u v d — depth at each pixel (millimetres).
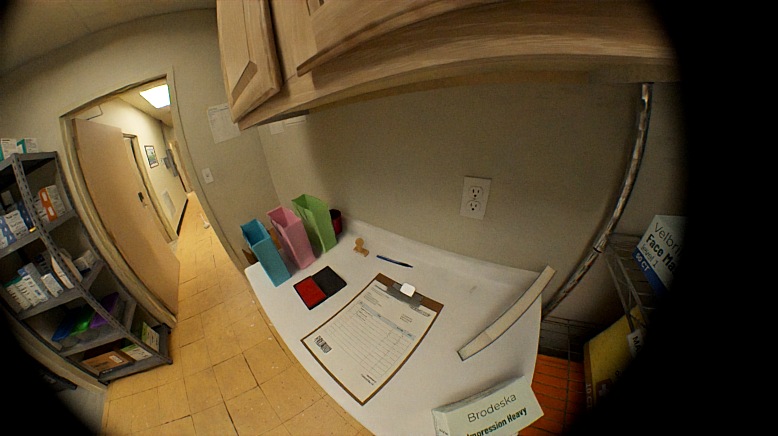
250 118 375
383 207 557
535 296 101
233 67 319
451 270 375
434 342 202
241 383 398
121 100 1199
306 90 180
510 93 198
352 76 129
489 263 290
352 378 170
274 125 1009
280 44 189
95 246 357
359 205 651
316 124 688
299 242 531
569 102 101
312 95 176
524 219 217
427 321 260
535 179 190
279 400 330
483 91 240
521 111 190
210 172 1072
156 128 2832
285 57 190
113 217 630
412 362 176
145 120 2156
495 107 231
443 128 335
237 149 1208
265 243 450
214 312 964
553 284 125
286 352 686
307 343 270
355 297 393
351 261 539
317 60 128
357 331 288
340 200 738
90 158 480
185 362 404
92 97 366
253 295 1209
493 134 250
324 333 295
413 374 147
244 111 330
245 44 230
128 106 1429
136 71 595
